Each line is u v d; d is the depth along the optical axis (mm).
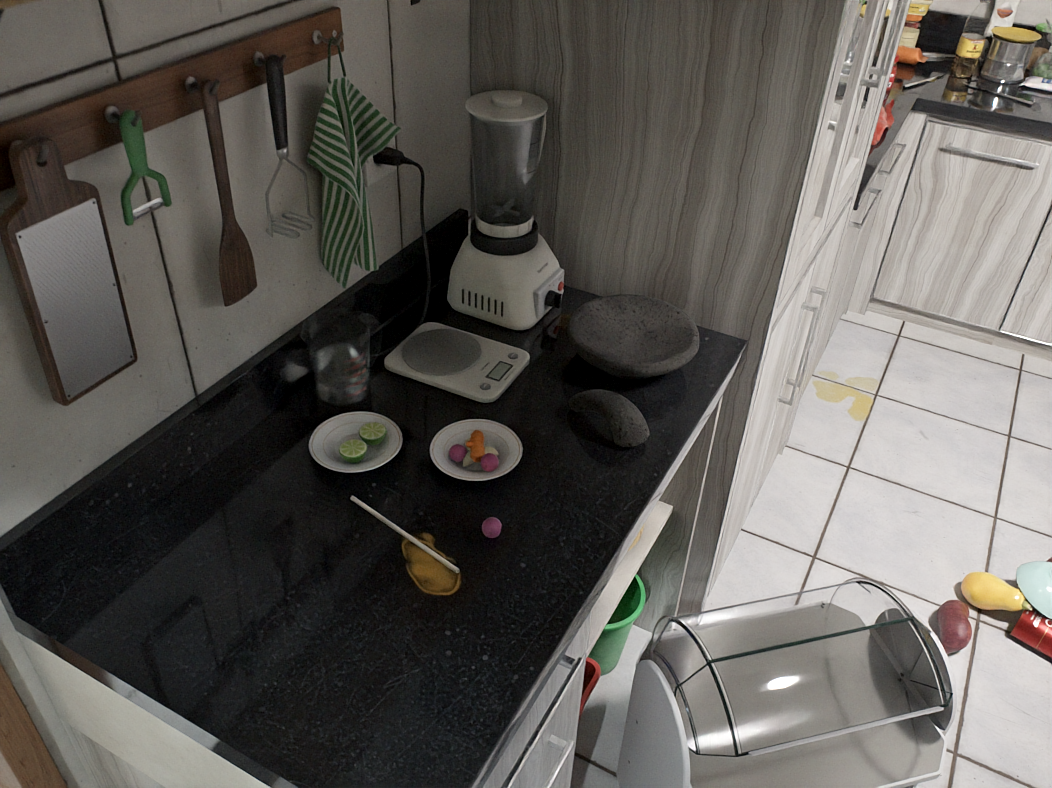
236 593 1099
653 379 1478
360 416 1352
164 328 1155
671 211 1562
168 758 1066
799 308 1896
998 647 2106
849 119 1659
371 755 936
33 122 891
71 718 1180
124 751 1141
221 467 1277
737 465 1815
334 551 1158
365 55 1339
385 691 997
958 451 2668
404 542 1174
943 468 2605
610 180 1588
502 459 1293
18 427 1006
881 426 2750
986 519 2443
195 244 1156
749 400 1693
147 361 1147
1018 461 2640
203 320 1213
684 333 1490
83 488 1095
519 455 1291
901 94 2794
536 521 1212
